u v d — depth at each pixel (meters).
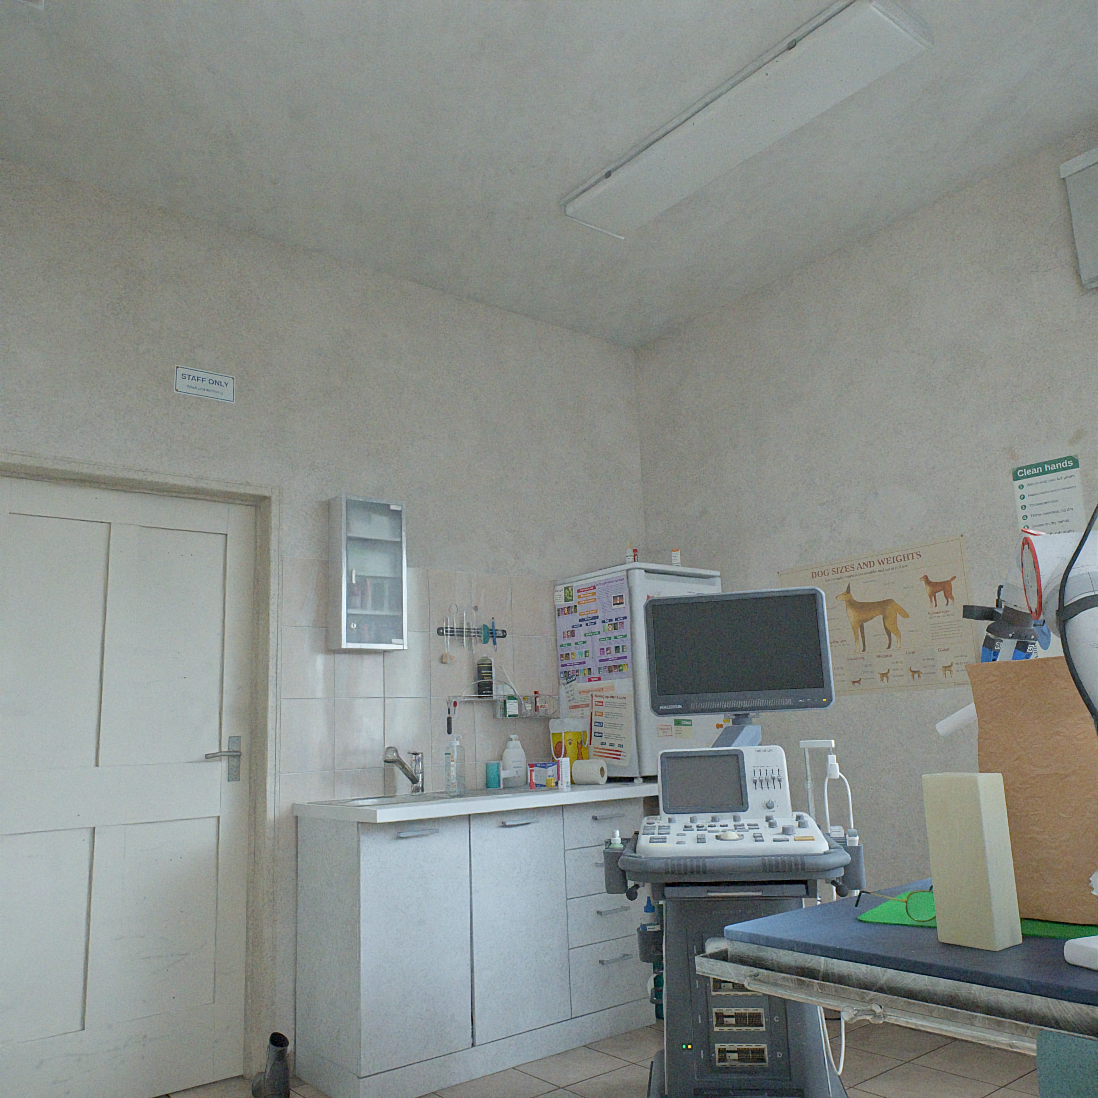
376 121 2.902
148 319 3.208
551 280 3.965
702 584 3.969
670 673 2.840
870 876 3.438
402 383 3.807
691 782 2.557
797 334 3.923
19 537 2.953
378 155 3.071
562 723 3.743
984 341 3.289
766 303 4.068
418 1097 2.823
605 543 4.347
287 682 3.273
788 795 2.502
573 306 4.215
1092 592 1.206
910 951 1.179
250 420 3.372
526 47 2.616
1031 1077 2.782
